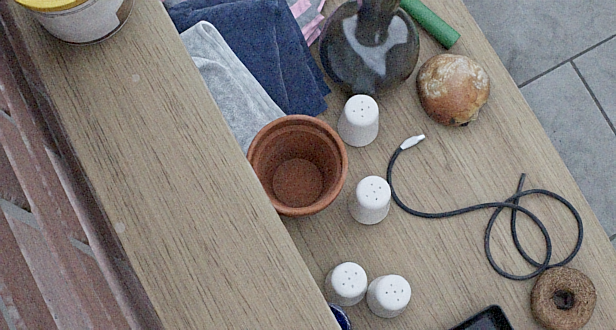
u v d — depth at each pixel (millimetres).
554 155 1060
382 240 1036
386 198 966
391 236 1037
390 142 1062
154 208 707
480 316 1012
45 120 794
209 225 704
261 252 700
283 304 691
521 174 1051
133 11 745
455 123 1043
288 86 1041
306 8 1039
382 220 1041
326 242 1035
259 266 698
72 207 687
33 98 778
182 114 725
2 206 478
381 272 1027
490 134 1065
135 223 704
